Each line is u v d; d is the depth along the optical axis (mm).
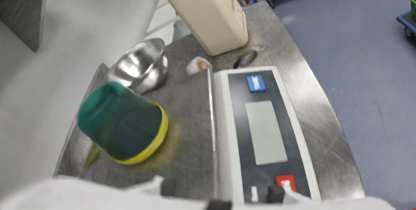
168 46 709
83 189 105
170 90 380
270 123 283
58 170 459
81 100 663
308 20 1797
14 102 454
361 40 1333
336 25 1569
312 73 350
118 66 644
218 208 96
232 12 460
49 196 87
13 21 479
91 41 810
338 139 254
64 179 111
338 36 1488
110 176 311
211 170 235
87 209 86
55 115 556
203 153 257
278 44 445
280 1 2241
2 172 350
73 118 608
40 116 511
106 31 918
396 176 692
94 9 897
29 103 494
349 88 1182
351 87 1177
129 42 1044
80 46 748
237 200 215
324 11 1755
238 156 257
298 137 260
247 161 249
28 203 71
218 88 352
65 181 109
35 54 563
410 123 794
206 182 228
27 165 417
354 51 1319
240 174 238
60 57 648
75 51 717
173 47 685
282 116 288
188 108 326
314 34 1648
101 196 102
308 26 1747
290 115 287
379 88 1046
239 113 304
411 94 874
